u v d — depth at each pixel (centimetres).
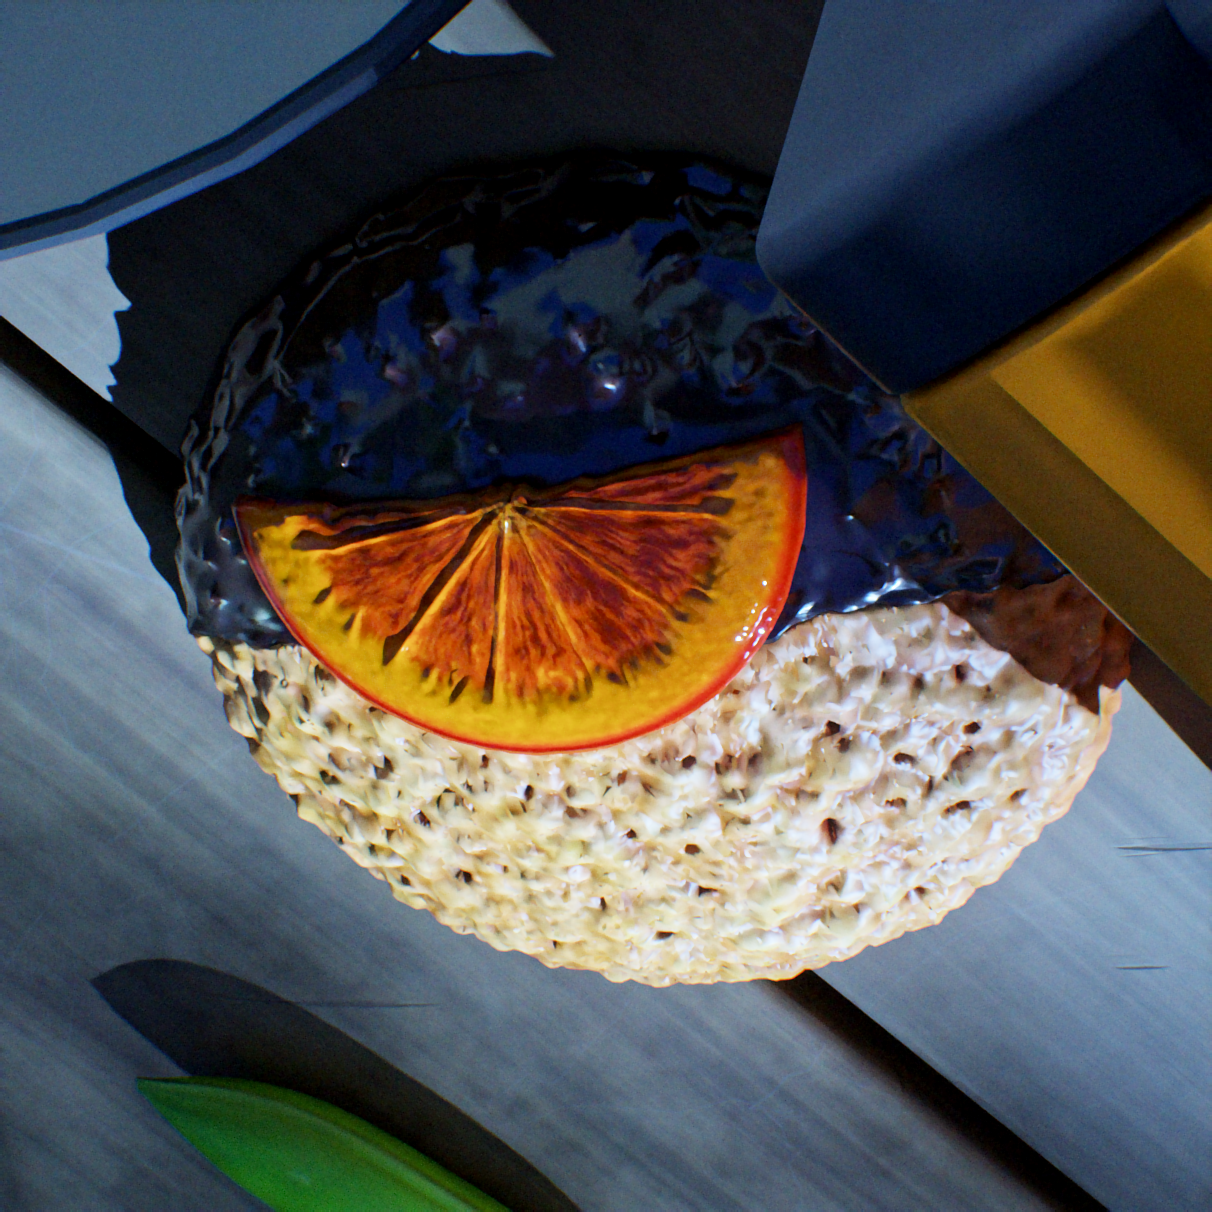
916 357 9.6
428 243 25.5
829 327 9.7
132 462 28.7
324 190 26.4
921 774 26.6
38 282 27.5
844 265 9.4
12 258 24.9
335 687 27.3
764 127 25.1
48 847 31.4
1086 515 9.8
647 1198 32.4
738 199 25.1
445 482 25.8
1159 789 28.0
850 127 9.7
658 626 25.6
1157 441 9.4
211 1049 32.6
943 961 29.7
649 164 25.2
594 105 25.4
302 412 26.3
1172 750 27.8
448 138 25.8
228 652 28.0
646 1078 31.5
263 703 28.1
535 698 26.2
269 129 23.6
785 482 24.9
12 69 24.6
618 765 26.8
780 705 26.2
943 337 9.5
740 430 25.0
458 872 28.6
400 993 31.5
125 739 30.4
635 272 24.9
